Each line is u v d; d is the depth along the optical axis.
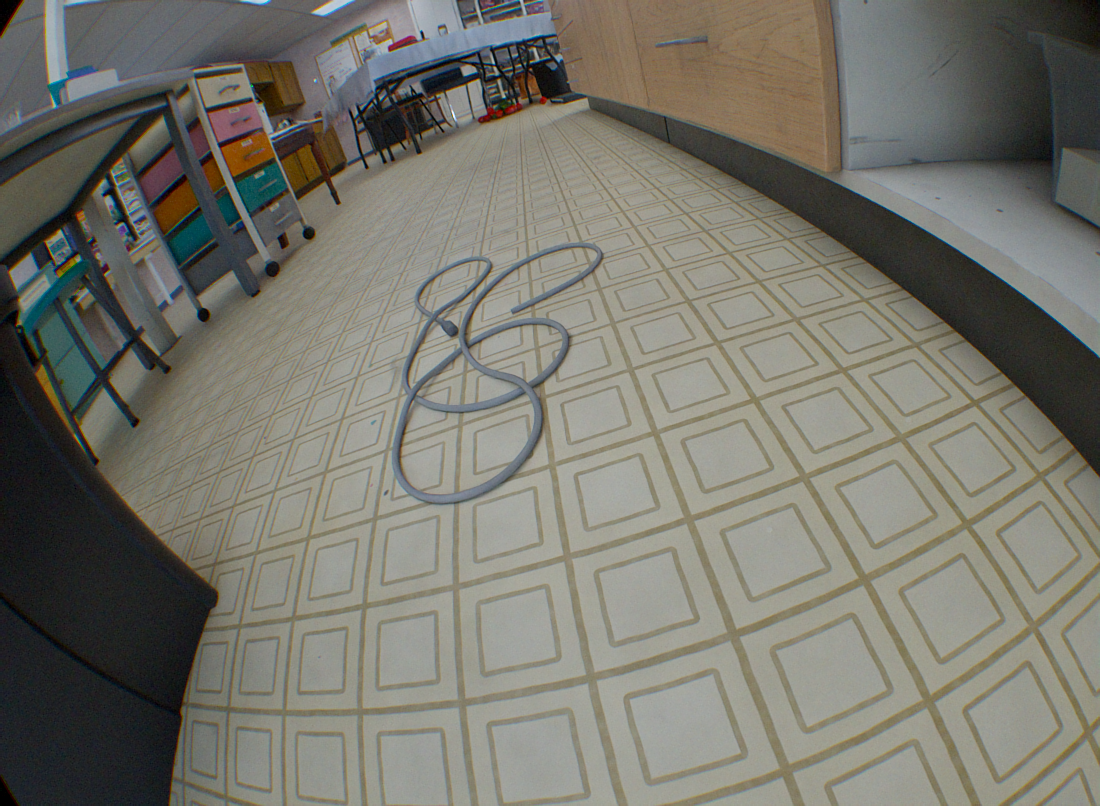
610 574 0.254
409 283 0.657
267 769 0.164
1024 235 0.226
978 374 0.302
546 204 0.787
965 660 0.170
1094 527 0.188
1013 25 0.242
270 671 0.222
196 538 0.334
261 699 0.204
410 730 0.194
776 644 0.206
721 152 0.713
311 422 0.435
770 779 0.157
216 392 0.593
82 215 1.209
